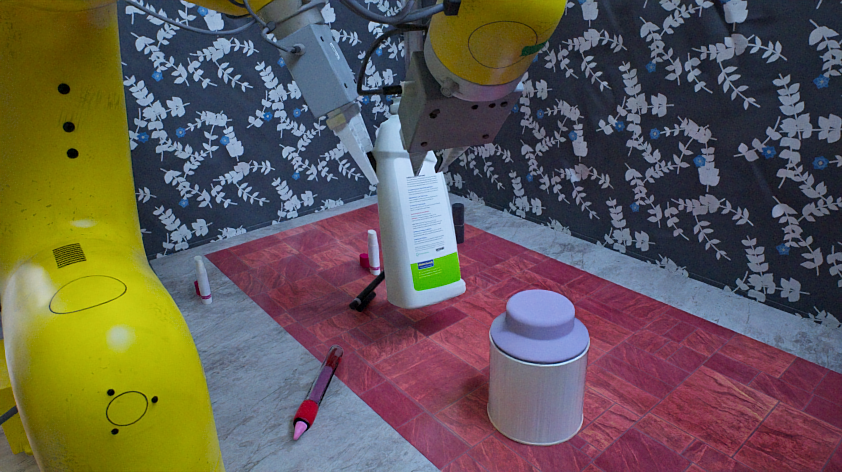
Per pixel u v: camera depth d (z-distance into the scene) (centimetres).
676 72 78.6
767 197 73.6
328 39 61.5
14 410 29.9
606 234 95.4
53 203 31.0
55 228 31.0
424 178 65.4
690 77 77.2
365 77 115.4
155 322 25.3
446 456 53.8
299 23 58.2
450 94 39.0
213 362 69.1
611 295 81.1
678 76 78.5
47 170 30.5
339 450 55.0
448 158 56.4
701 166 79.4
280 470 52.9
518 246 97.8
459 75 37.7
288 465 53.4
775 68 68.8
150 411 24.3
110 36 31.3
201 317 79.1
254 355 70.3
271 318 78.3
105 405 23.0
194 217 100.3
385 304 80.8
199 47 92.9
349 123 60.9
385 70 118.1
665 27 78.0
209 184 100.4
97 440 23.4
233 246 101.5
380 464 53.2
